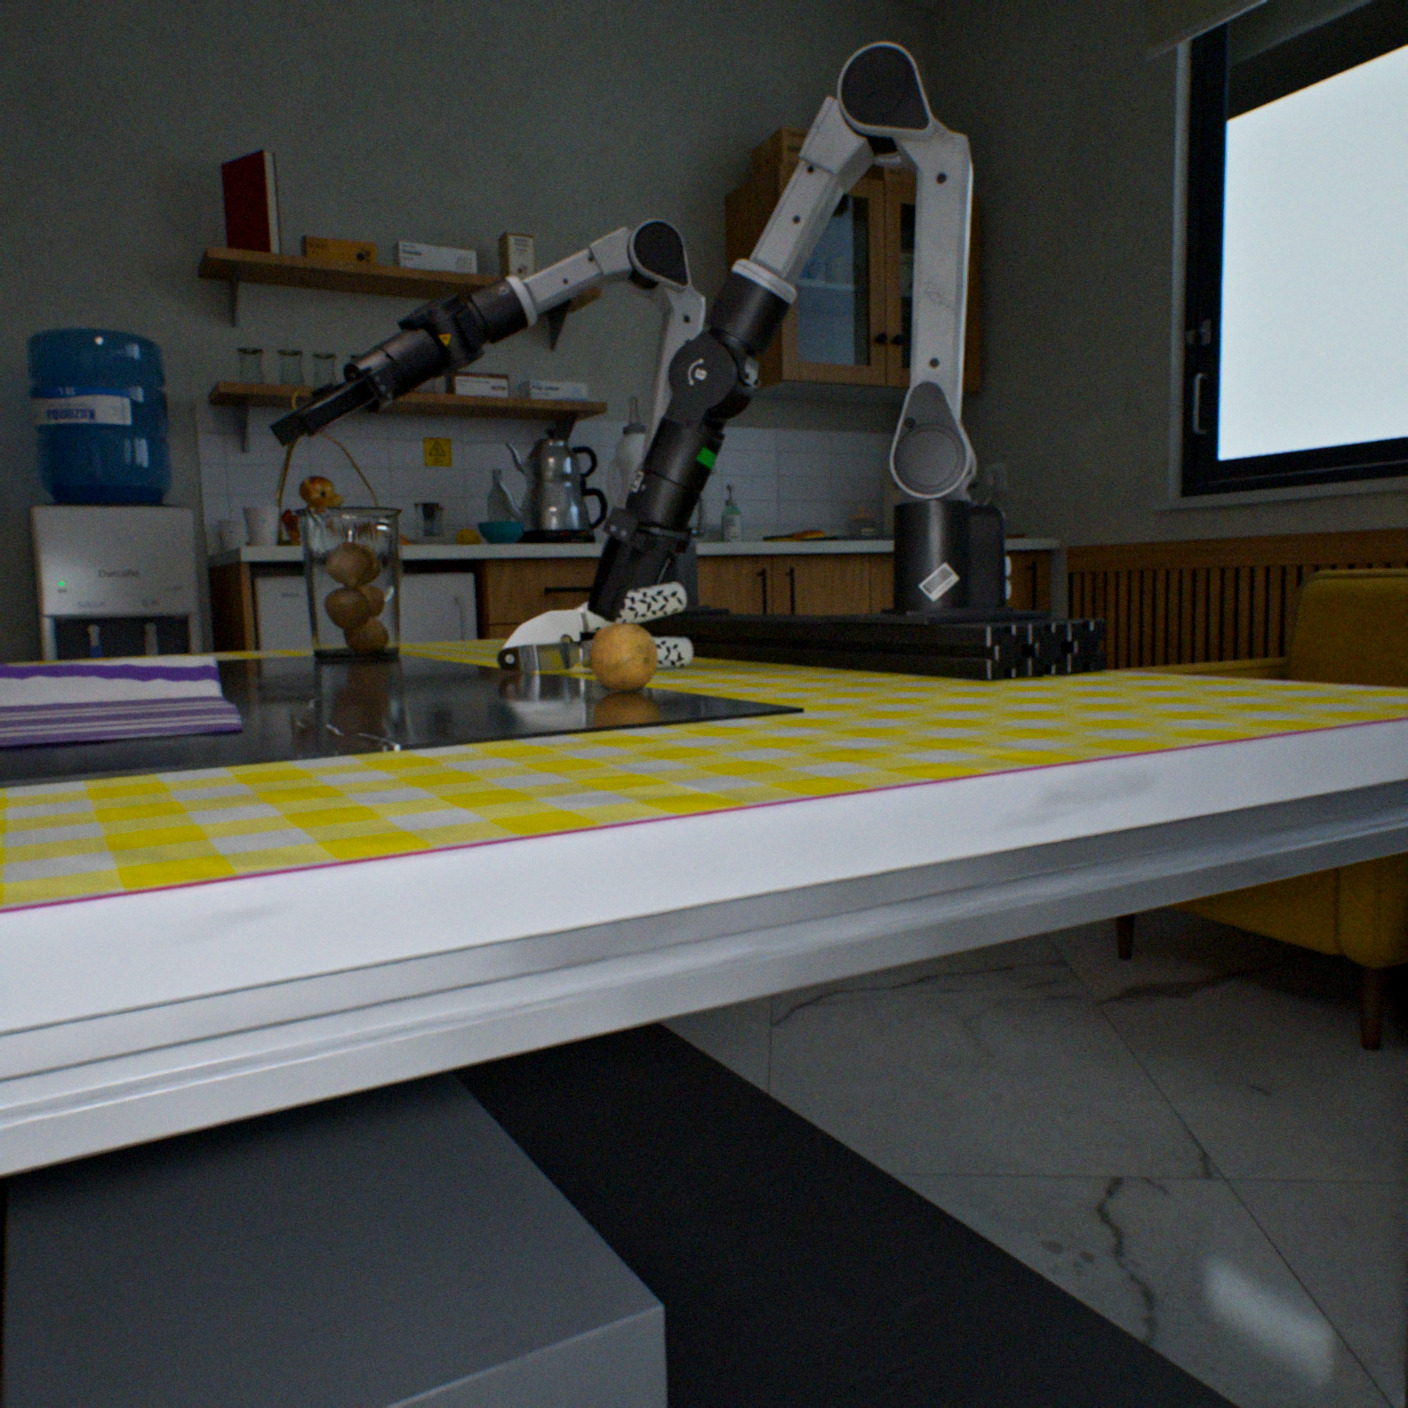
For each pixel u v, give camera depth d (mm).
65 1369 567
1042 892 497
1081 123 3319
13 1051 309
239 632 2526
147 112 2826
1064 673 899
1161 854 536
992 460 3718
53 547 2485
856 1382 853
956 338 946
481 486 3262
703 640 1232
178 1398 543
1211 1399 829
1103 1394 836
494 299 1328
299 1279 632
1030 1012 2192
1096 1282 1360
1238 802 530
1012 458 3641
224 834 386
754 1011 2234
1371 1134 1698
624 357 3441
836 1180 1136
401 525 3167
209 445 2933
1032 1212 1510
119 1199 722
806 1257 1009
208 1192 727
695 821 393
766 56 3584
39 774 513
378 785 475
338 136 3029
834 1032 2120
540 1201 702
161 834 389
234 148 2919
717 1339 905
